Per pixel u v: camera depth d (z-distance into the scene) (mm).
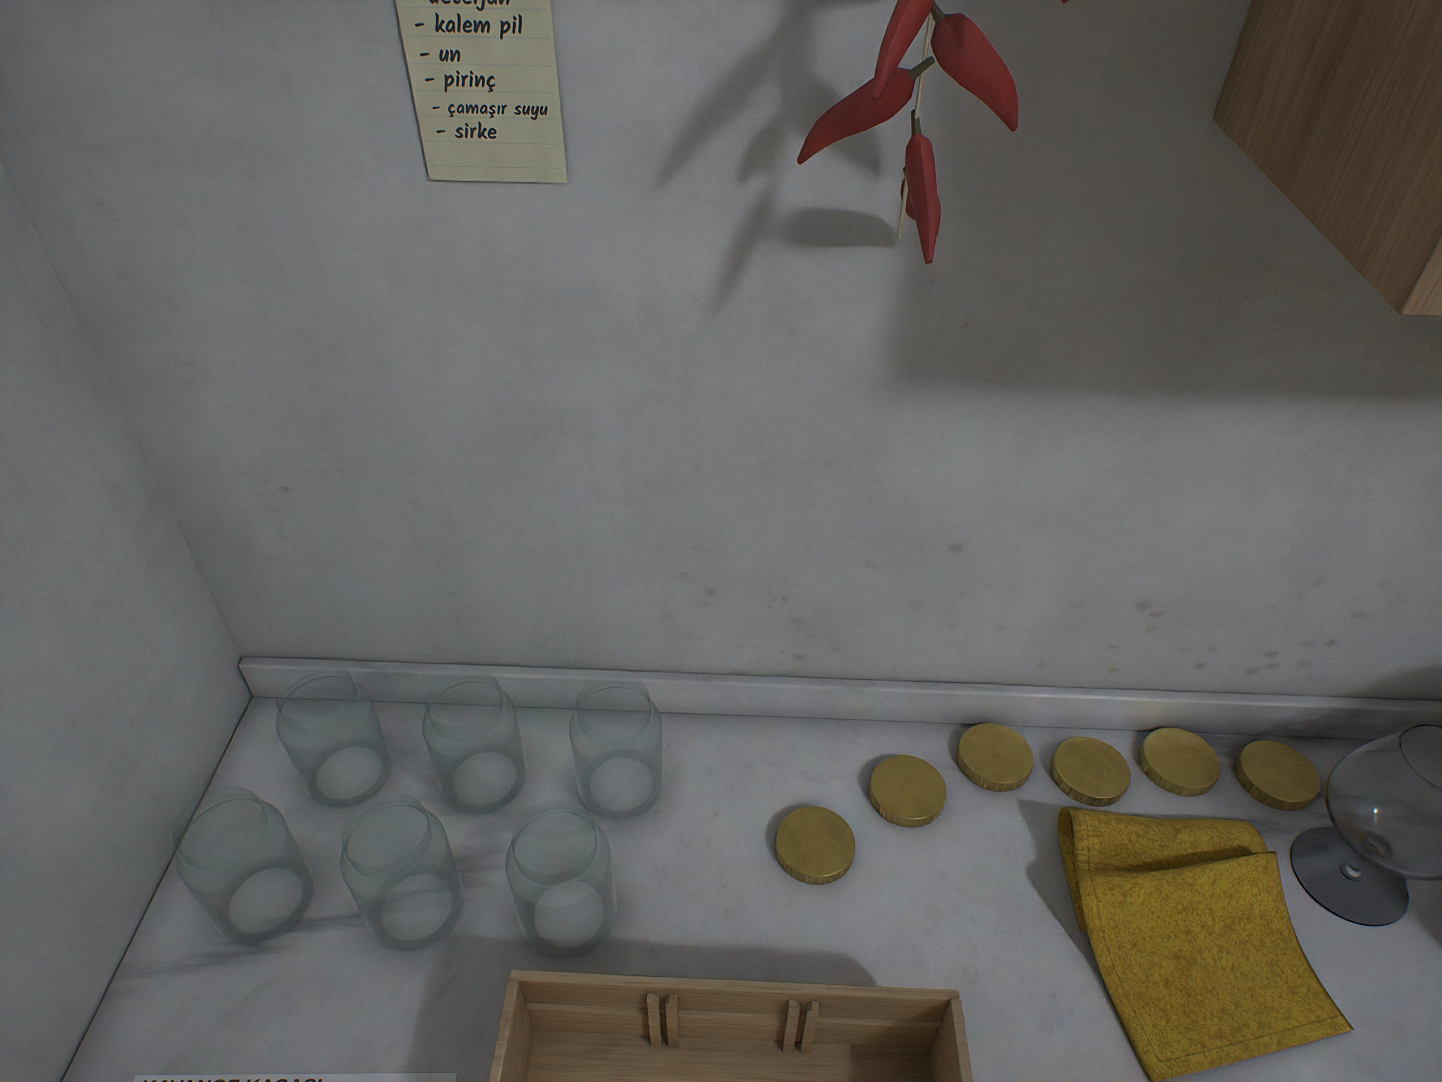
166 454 802
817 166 620
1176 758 926
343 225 660
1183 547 822
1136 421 739
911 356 710
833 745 953
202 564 888
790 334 702
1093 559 836
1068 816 874
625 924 818
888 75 454
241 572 892
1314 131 479
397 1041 748
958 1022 661
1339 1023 757
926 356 709
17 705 672
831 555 846
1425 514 787
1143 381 715
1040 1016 764
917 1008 687
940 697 945
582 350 718
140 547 804
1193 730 962
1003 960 797
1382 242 425
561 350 719
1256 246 642
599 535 842
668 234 655
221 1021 758
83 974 750
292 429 779
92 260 686
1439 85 393
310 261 679
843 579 865
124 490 780
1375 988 782
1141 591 859
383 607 916
